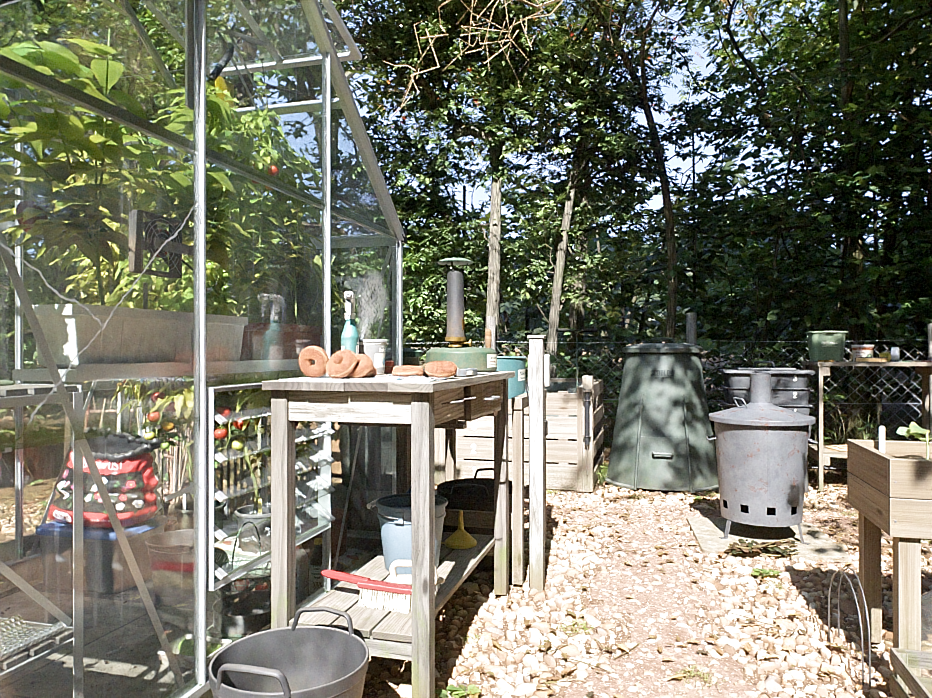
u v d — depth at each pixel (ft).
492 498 8.812
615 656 6.363
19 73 3.671
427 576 5.237
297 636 5.196
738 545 9.529
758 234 18.410
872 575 6.651
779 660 6.319
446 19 17.511
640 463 14.011
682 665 6.207
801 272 21.281
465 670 6.041
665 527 10.981
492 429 14.370
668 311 18.692
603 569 8.889
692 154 17.636
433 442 5.344
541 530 8.176
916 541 5.659
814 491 13.878
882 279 18.089
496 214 18.663
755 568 8.910
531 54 17.752
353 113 7.602
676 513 11.998
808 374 13.653
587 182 18.998
